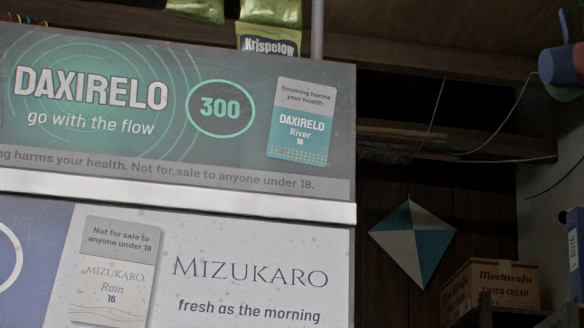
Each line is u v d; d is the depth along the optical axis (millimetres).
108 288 1646
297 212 1729
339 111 1802
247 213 1714
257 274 1695
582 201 5092
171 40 4501
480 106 5871
